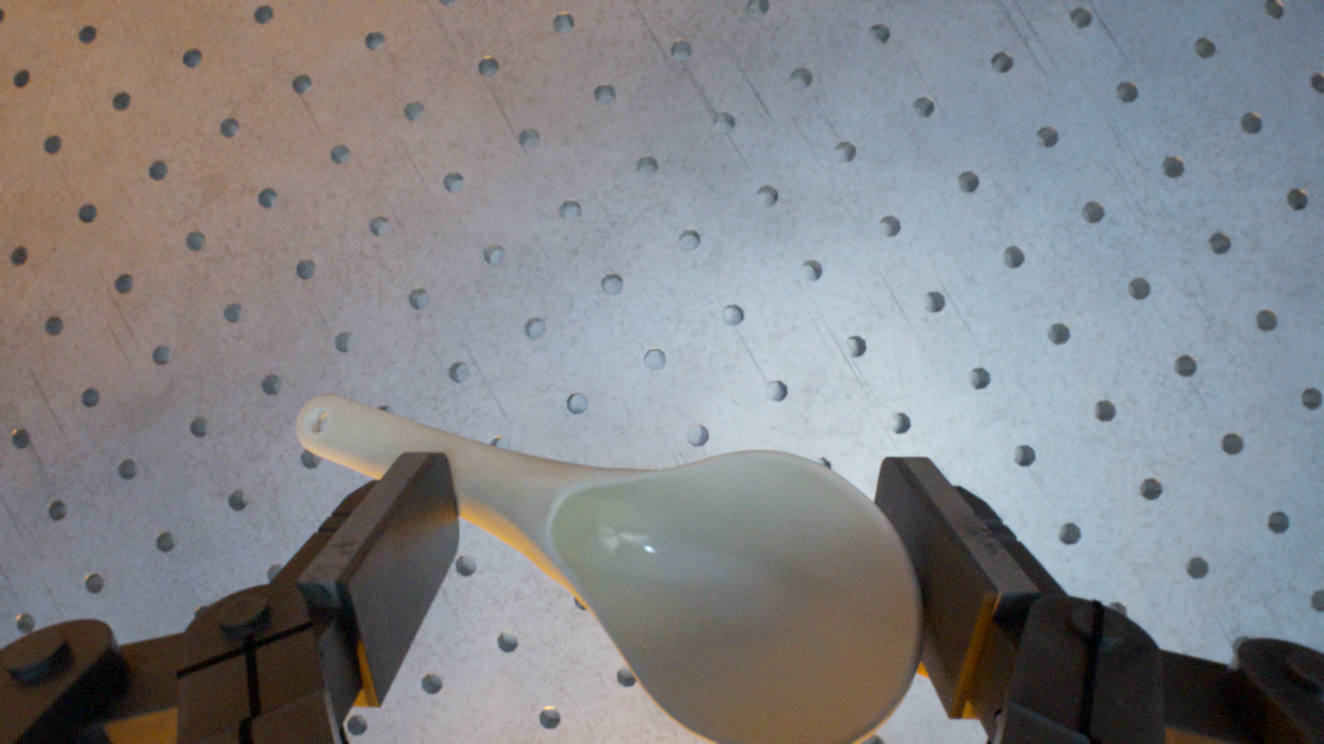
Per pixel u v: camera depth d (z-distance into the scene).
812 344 0.342
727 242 0.345
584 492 0.107
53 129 0.365
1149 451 0.332
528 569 0.346
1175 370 0.344
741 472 0.105
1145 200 0.335
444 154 0.353
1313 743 0.052
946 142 0.340
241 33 0.360
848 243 0.342
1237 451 0.332
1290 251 0.331
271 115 0.359
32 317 0.363
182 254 0.359
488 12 0.354
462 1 0.355
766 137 0.345
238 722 0.055
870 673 0.090
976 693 0.077
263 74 0.359
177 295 0.359
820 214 0.343
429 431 0.121
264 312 0.356
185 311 0.358
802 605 0.102
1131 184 0.335
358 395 0.353
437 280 0.352
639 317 0.346
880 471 0.107
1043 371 0.335
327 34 0.358
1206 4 0.335
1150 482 0.339
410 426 0.123
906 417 0.343
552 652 0.345
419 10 0.356
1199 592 0.329
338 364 0.354
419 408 0.351
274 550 0.353
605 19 0.351
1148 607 0.330
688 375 0.344
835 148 0.350
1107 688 0.058
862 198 0.342
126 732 0.062
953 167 0.340
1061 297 0.336
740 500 0.107
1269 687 0.058
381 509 0.089
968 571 0.076
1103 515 0.333
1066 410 0.335
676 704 0.097
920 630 0.087
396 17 0.356
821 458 0.352
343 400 0.130
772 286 0.343
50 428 0.361
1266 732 0.057
